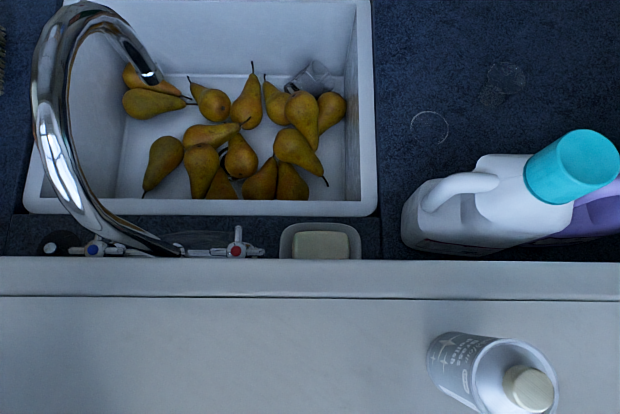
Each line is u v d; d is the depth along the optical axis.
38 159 0.624
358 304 0.347
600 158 0.317
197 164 0.760
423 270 0.355
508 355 0.244
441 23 0.684
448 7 0.693
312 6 0.715
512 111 0.642
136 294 0.348
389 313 0.345
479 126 0.634
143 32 0.784
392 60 0.664
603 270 0.358
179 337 0.338
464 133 0.631
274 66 0.887
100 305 0.344
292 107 0.770
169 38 0.801
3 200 0.592
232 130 0.814
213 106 0.823
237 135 0.843
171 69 0.901
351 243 0.563
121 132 0.864
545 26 0.685
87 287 0.347
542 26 0.685
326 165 0.866
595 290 0.353
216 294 0.349
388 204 0.599
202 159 0.760
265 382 0.330
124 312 0.343
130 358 0.333
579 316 0.347
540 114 0.641
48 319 0.340
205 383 0.329
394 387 0.330
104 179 0.796
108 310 0.343
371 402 0.327
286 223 0.589
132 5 0.716
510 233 0.418
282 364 0.334
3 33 0.662
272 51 0.837
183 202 0.609
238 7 0.719
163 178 0.831
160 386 0.328
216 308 0.345
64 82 0.252
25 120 0.626
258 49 0.831
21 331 0.338
